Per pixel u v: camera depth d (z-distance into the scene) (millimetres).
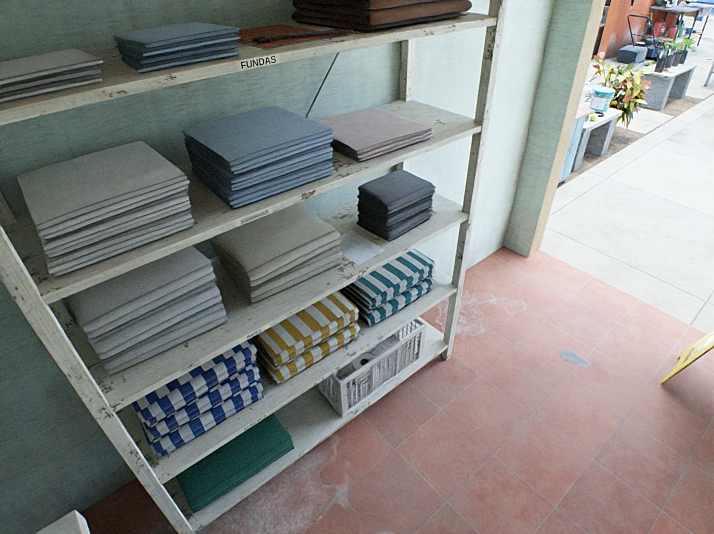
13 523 1447
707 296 2569
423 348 2041
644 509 1601
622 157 4243
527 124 2494
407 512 1632
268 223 1399
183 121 1225
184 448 1331
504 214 2828
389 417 1971
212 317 1184
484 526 1582
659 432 1860
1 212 991
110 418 1024
